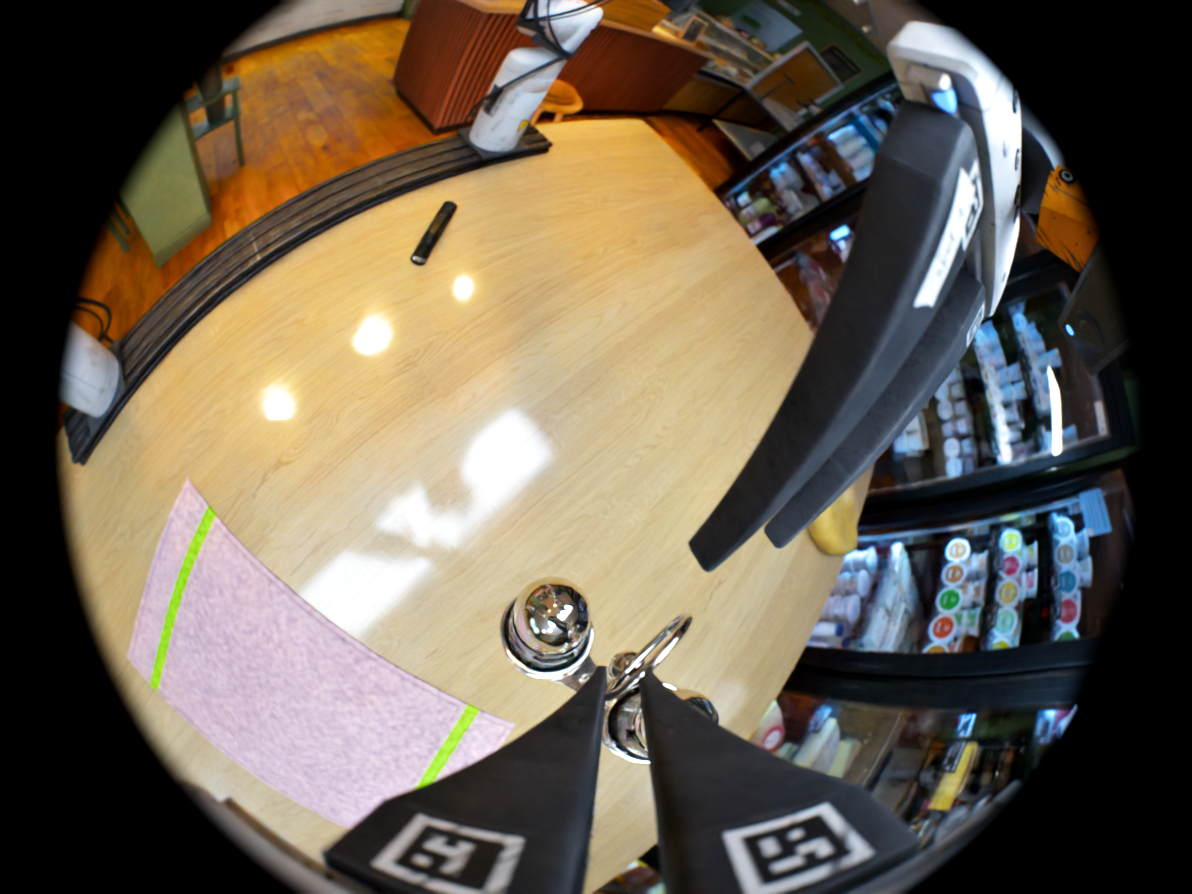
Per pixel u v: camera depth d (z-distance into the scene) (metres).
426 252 0.449
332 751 0.267
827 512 0.708
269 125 0.916
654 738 0.074
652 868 0.458
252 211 0.937
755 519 0.097
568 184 0.627
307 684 0.285
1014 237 0.056
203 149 0.647
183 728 0.127
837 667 0.755
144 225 0.381
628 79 1.765
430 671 0.374
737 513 0.102
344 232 0.410
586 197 0.641
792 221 1.468
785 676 0.663
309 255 0.380
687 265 0.733
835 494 0.126
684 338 0.678
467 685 0.391
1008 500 0.631
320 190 0.364
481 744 0.371
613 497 0.544
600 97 1.876
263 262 0.330
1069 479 0.403
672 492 0.596
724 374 0.712
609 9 0.950
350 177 0.391
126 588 0.141
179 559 0.221
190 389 0.267
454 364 0.468
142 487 0.198
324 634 0.318
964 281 0.080
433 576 0.406
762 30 3.198
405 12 1.372
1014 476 0.649
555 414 0.525
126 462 0.180
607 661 0.487
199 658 0.198
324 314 0.388
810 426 0.079
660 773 0.057
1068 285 0.345
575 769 0.059
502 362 0.502
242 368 0.319
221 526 0.273
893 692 0.555
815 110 2.250
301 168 1.073
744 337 0.773
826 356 0.072
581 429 0.540
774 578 0.684
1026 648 0.294
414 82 1.196
